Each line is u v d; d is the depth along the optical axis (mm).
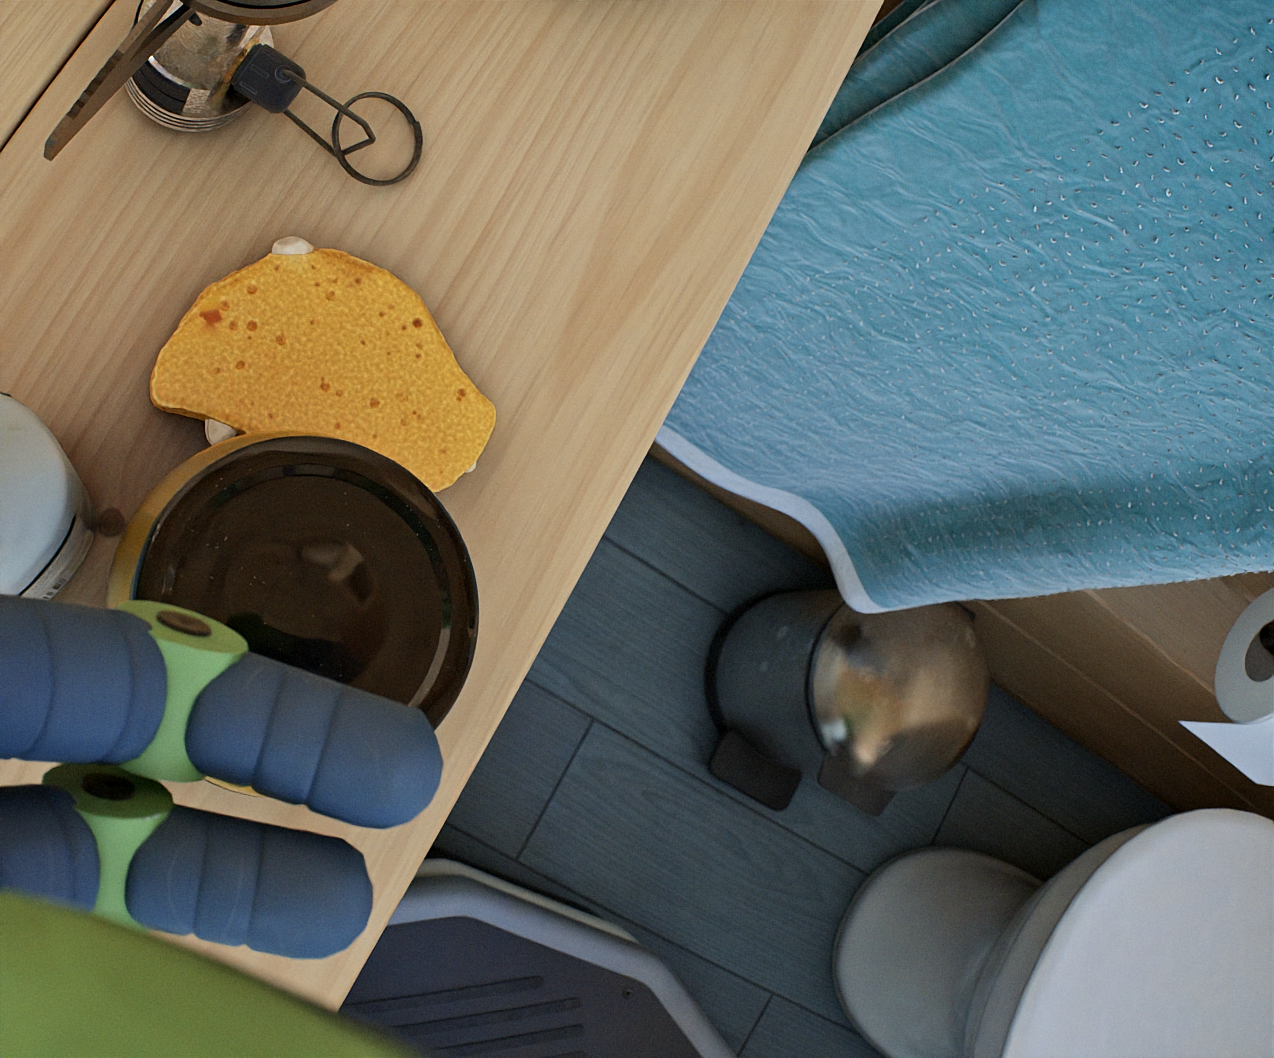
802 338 635
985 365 554
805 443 754
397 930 912
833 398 674
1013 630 1159
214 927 127
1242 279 393
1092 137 379
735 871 1254
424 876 1002
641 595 1252
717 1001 1240
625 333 303
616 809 1230
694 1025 961
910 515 788
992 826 1330
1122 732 1249
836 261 551
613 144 306
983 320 523
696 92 313
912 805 1307
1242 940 868
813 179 500
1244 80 310
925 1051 1208
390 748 132
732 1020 1242
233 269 282
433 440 279
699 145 311
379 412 276
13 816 117
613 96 307
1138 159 375
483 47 300
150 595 193
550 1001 934
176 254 279
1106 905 838
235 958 270
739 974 1247
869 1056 1276
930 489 748
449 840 1189
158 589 193
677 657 1256
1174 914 851
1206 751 1151
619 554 1249
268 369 269
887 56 414
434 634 204
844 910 1280
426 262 292
